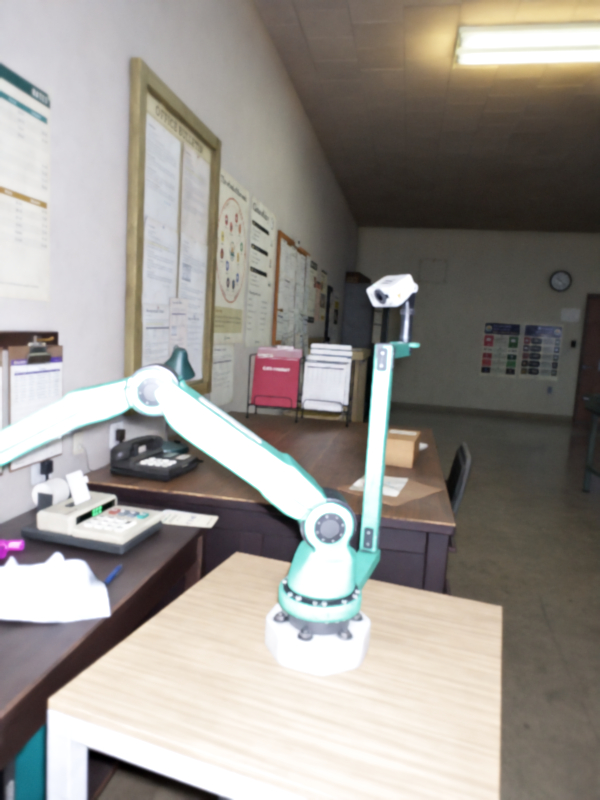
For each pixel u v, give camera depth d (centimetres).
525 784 165.5
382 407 110.1
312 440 252.9
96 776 134.3
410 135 513.4
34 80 145.6
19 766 122.0
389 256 970.2
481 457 619.2
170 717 76.3
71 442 175.4
